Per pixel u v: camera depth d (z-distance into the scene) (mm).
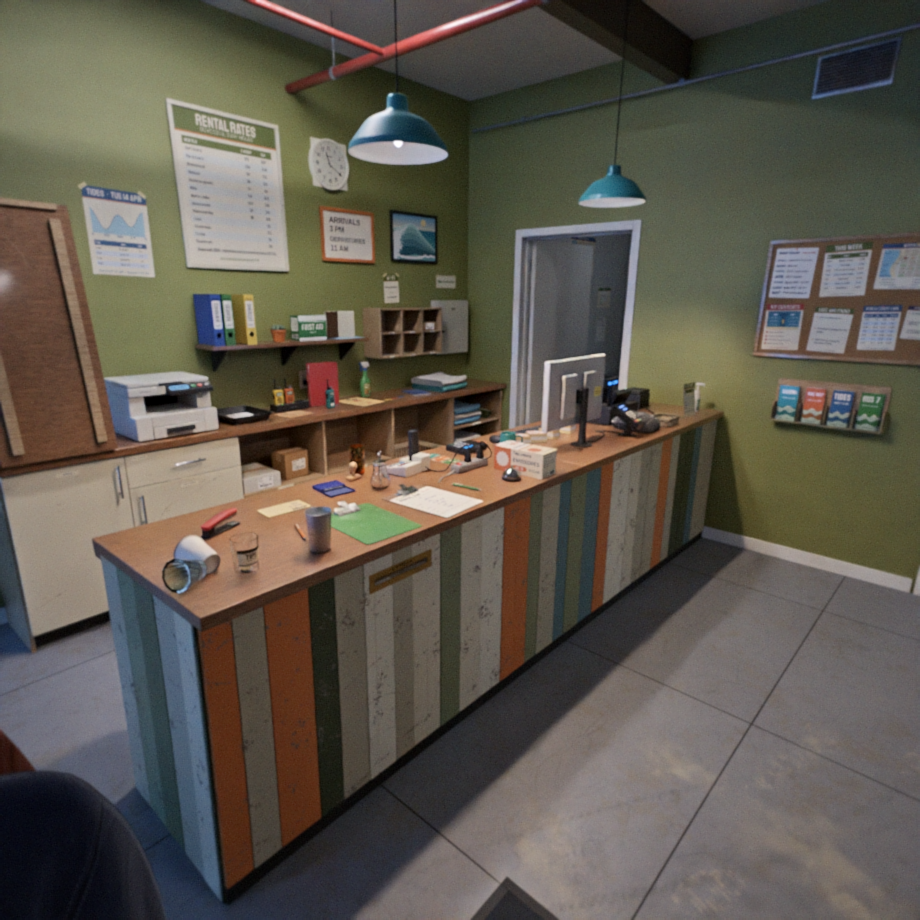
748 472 4012
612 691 2635
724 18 3466
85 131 3030
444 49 3879
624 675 2745
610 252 6988
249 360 3884
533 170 4633
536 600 2704
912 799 2123
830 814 2051
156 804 2002
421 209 4728
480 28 3574
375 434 4487
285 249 3909
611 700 2577
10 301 2593
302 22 2807
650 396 4359
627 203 3252
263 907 1725
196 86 3366
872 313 3397
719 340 3968
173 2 3218
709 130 3773
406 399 4386
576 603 3003
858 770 2239
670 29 3512
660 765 2235
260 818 1747
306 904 1732
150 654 1753
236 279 3723
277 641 1670
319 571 1696
